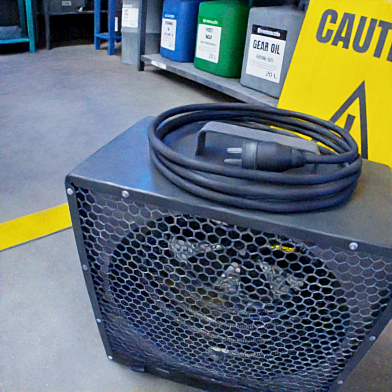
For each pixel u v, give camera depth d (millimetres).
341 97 513
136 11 1827
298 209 246
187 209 246
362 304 276
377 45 462
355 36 481
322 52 519
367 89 485
